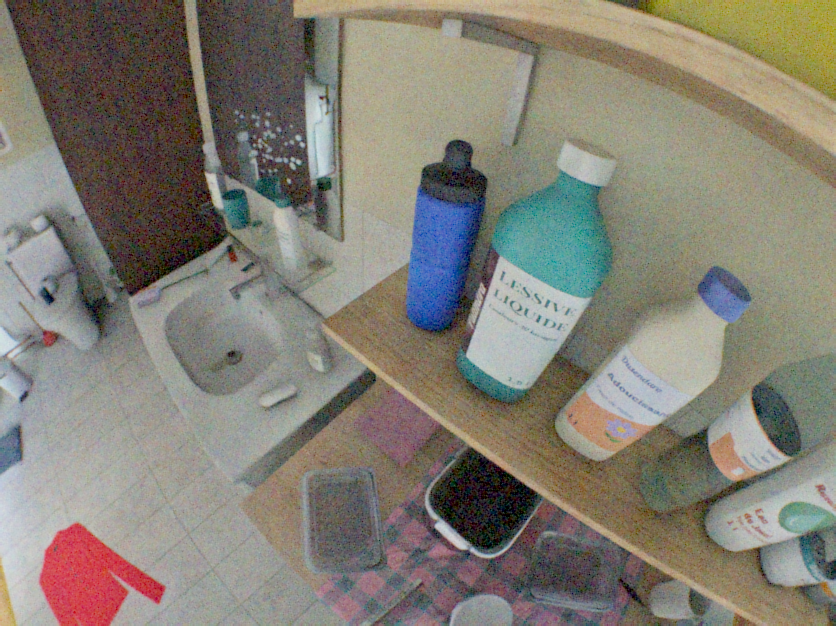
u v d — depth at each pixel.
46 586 0.629
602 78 0.221
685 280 0.269
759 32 0.059
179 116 0.726
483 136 0.337
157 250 0.904
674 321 0.199
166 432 1.347
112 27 0.415
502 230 0.251
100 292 1.874
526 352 0.299
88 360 1.515
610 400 0.264
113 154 0.621
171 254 0.959
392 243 0.546
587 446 0.314
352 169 0.506
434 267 0.356
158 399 1.460
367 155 0.468
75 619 0.597
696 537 0.248
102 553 0.844
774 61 0.062
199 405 0.663
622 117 0.231
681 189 0.229
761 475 0.273
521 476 0.317
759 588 0.185
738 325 0.243
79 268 1.642
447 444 0.680
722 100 0.096
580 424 0.307
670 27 0.071
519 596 0.460
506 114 0.290
